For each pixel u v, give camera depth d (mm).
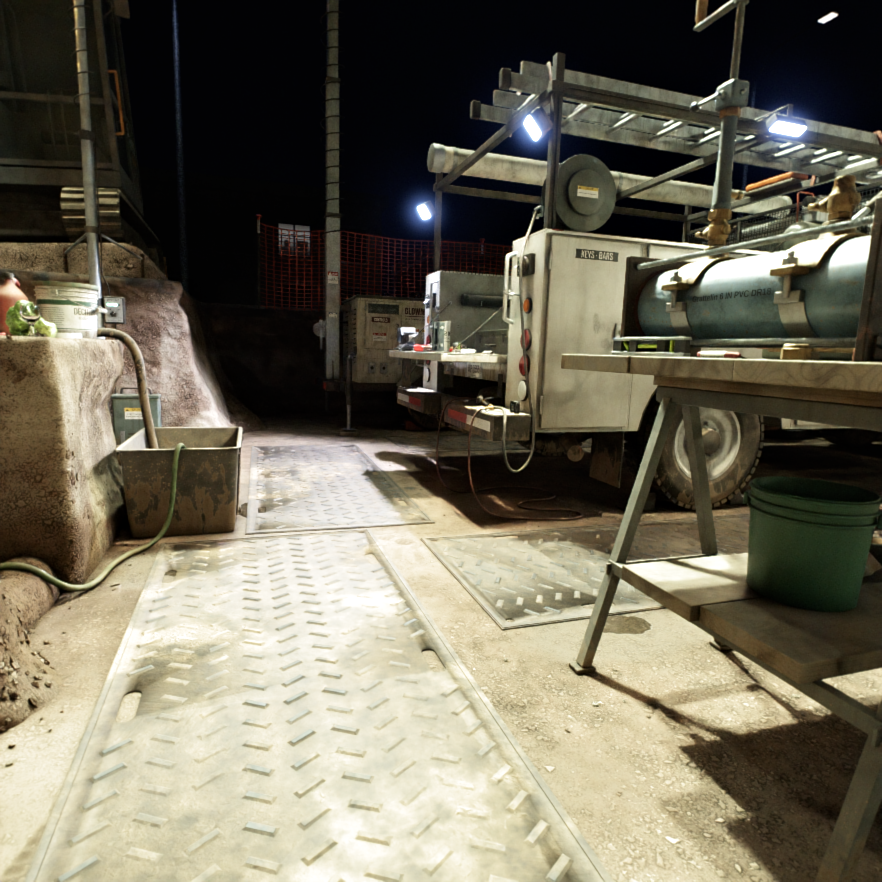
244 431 5714
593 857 991
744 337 1135
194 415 4659
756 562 1285
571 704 1436
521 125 3131
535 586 2148
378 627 1790
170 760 1192
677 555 2538
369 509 3108
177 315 4578
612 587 1568
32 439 1900
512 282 3095
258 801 1091
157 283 4470
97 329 2857
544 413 2862
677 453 3251
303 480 3717
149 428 3028
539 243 2799
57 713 1338
